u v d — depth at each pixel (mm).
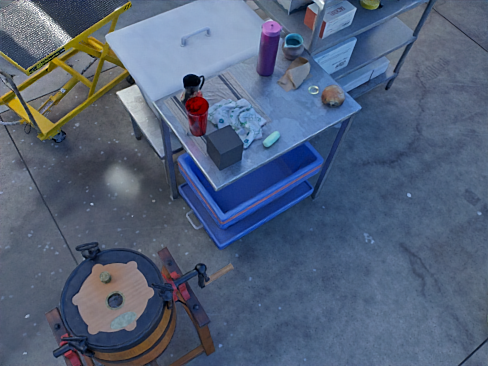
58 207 2472
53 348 2098
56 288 2243
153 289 1482
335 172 2731
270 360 2143
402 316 2302
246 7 2212
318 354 2174
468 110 3078
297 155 2333
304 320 2254
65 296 1449
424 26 3503
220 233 2304
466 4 3688
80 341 1349
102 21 2368
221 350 2150
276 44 1790
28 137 2694
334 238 2501
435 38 3440
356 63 2530
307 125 1817
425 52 3349
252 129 1736
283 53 1980
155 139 2252
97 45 2900
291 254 2432
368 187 2693
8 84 2892
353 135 2889
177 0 3441
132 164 2651
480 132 2984
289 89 1907
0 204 2455
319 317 2267
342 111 1870
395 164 2796
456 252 2513
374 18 2256
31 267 2288
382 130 2929
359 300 2328
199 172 2289
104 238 2399
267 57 1837
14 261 2297
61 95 2739
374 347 2211
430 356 2209
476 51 3398
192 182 2114
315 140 2845
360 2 2302
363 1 2281
